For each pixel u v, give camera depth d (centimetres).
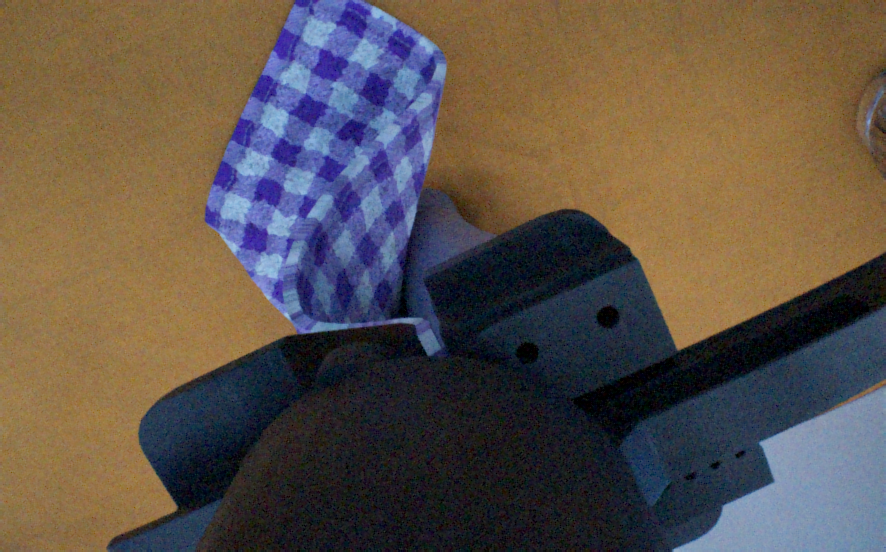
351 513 5.6
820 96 35.1
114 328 36.5
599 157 35.2
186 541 10.5
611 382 9.9
